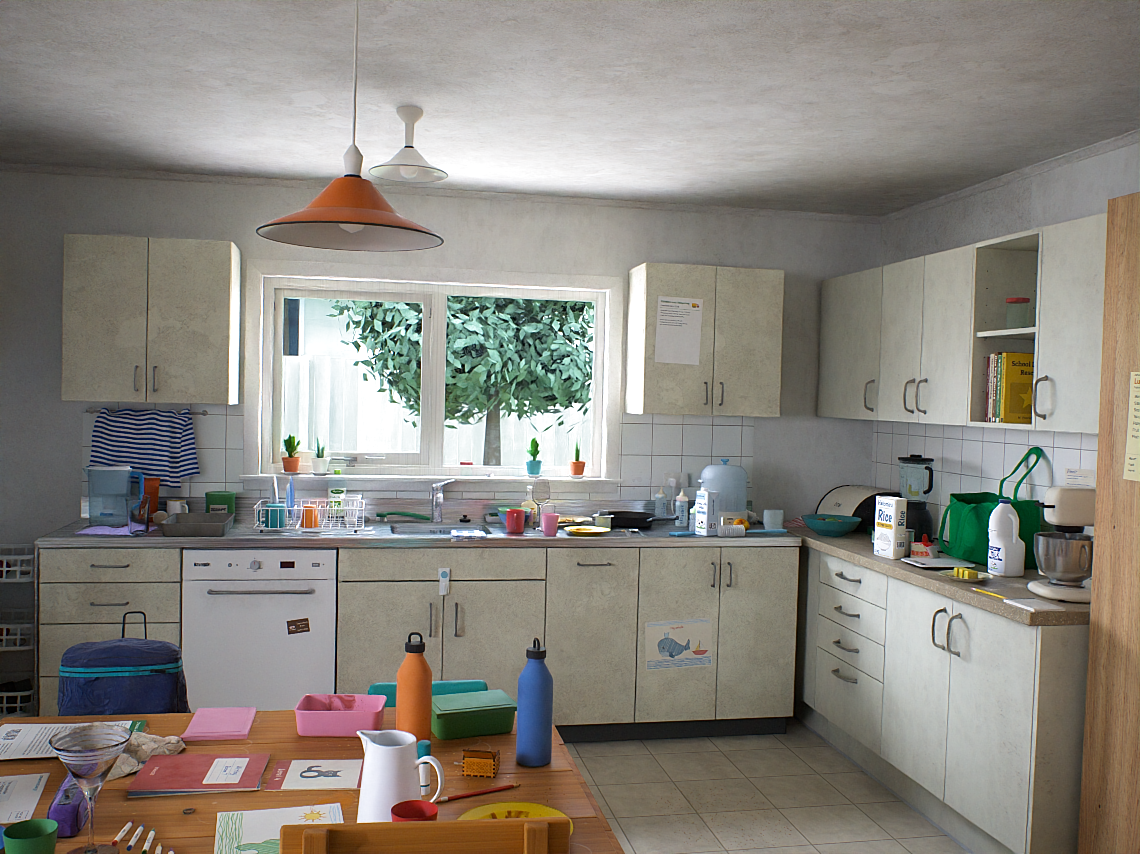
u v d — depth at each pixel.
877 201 4.685
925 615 3.560
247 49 2.794
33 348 4.379
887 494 4.699
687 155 3.902
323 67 2.939
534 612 4.235
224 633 4.001
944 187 4.338
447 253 4.701
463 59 2.840
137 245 4.134
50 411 4.402
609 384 4.861
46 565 3.866
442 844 1.399
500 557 4.199
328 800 1.833
